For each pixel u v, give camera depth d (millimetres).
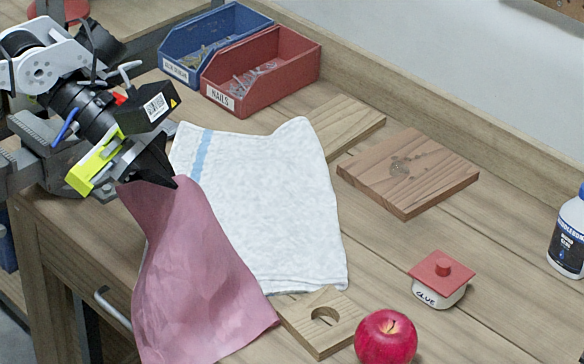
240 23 1793
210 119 1602
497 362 1207
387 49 1595
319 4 1665
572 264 1314
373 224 1410
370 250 1369
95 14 1769
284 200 1417
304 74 1668
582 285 1323
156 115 1064
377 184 1453
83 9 1744
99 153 1100
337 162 1523
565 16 1313
